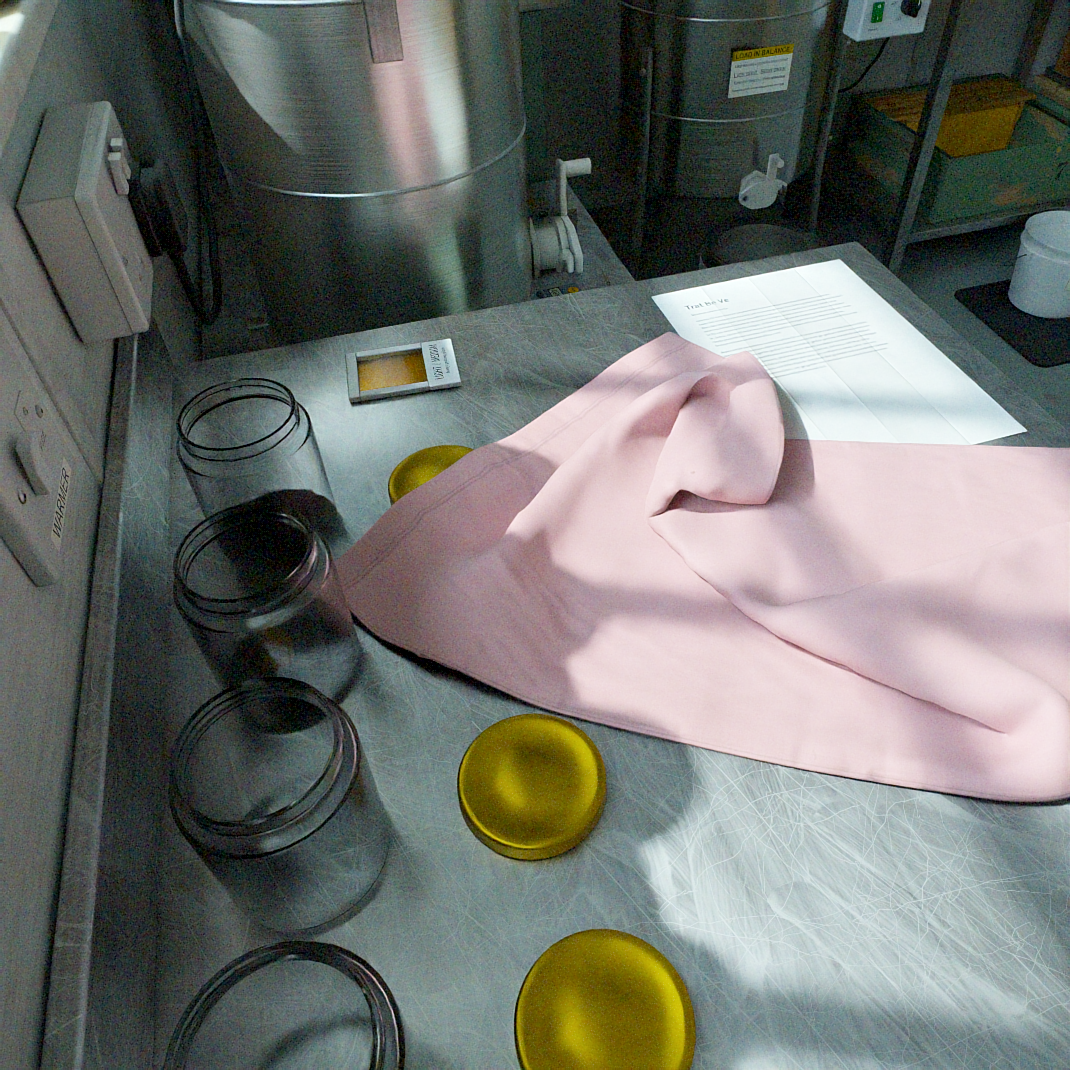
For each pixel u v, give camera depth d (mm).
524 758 431
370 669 486
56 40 628
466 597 487
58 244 477
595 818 413
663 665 478
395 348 694
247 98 696
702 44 1713
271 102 689
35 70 560
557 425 624
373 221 752
